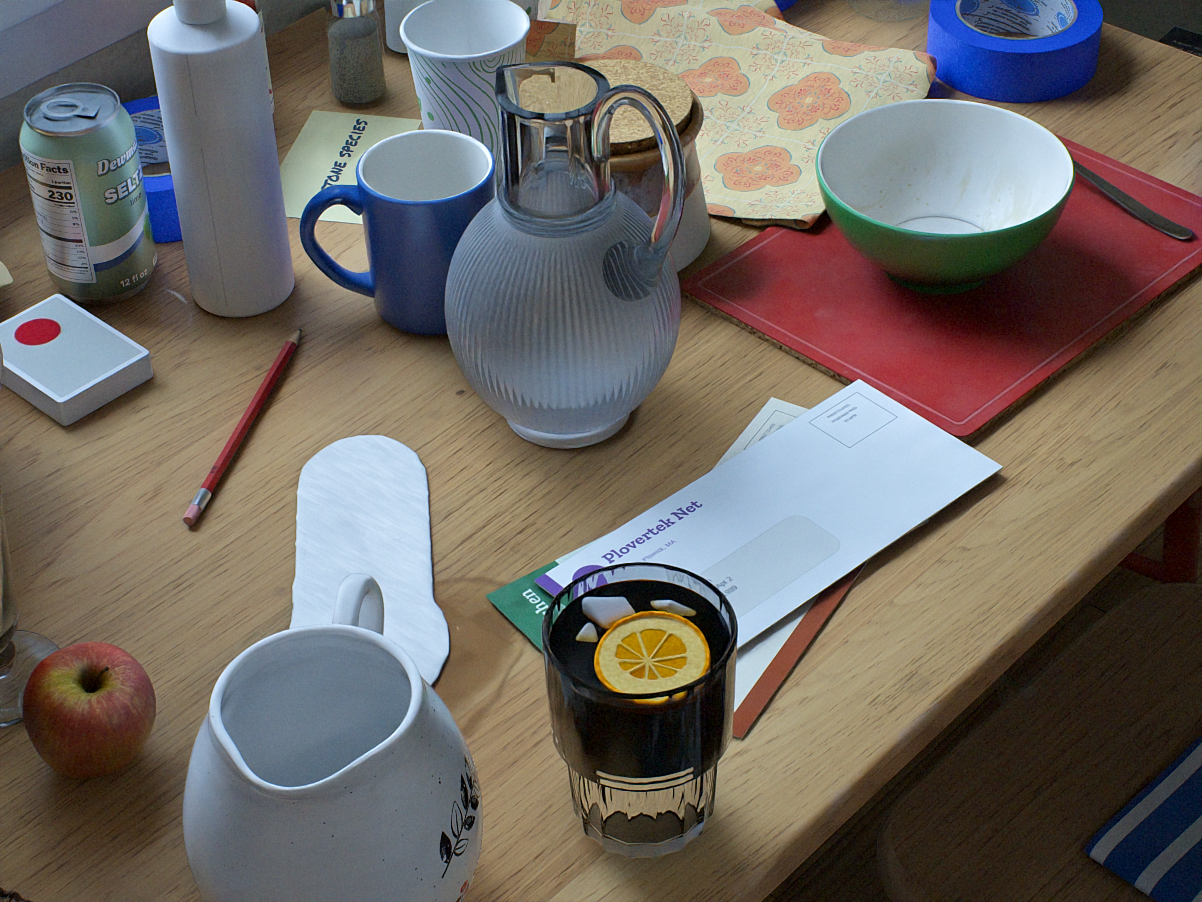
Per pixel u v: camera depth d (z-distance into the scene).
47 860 1.054
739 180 1.471
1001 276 1.379
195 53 1.262
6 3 1.444
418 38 1.446
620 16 1.607
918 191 1.417
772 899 1.982
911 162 1.417
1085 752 1.495
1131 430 1.273
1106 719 1.517
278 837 0.913
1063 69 1.534
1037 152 1.384
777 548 1.195
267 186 1.333
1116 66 1.578
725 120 1.520
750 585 1.175
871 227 1.309
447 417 1.298
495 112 1.428
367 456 1.270
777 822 1.060
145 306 1.389
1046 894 1.405
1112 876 1.415
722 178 1.474
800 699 1.120
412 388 1.320
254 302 1.369
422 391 1.317
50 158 1.320
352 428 1.293
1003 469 1.250
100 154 1.323
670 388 1.313
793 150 1.495
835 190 1.382
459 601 1.181
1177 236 1.403
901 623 1.160
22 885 1.043
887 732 1.102
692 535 1.204
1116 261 1.388
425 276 1.326
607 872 1.040
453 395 1.314
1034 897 1.404
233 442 1.274
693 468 1.258
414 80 1.433
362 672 0.997
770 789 1.076
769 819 1.062
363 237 1.440
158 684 1.140
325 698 1.016
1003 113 1.395
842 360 1.319
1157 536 2.329
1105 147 1.498
